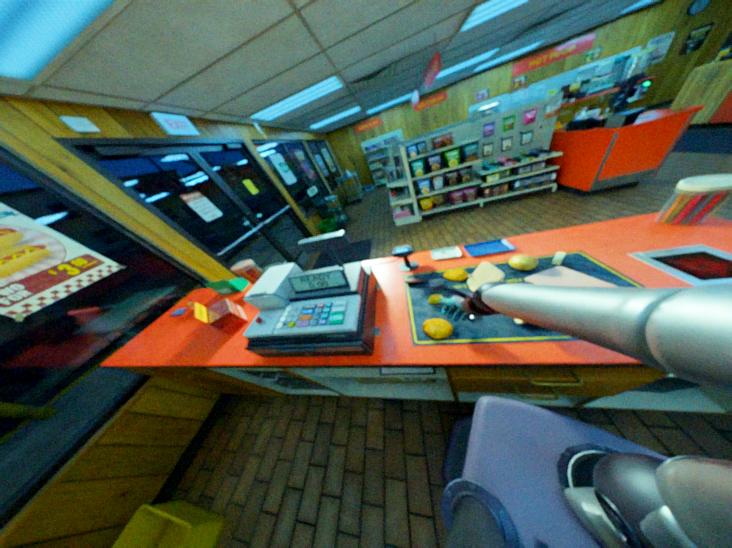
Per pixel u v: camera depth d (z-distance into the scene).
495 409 0.362
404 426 1.052
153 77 1.155
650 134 1.906
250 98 1.872
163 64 1.083
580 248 0.693
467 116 5.430
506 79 4.833
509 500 0.276
